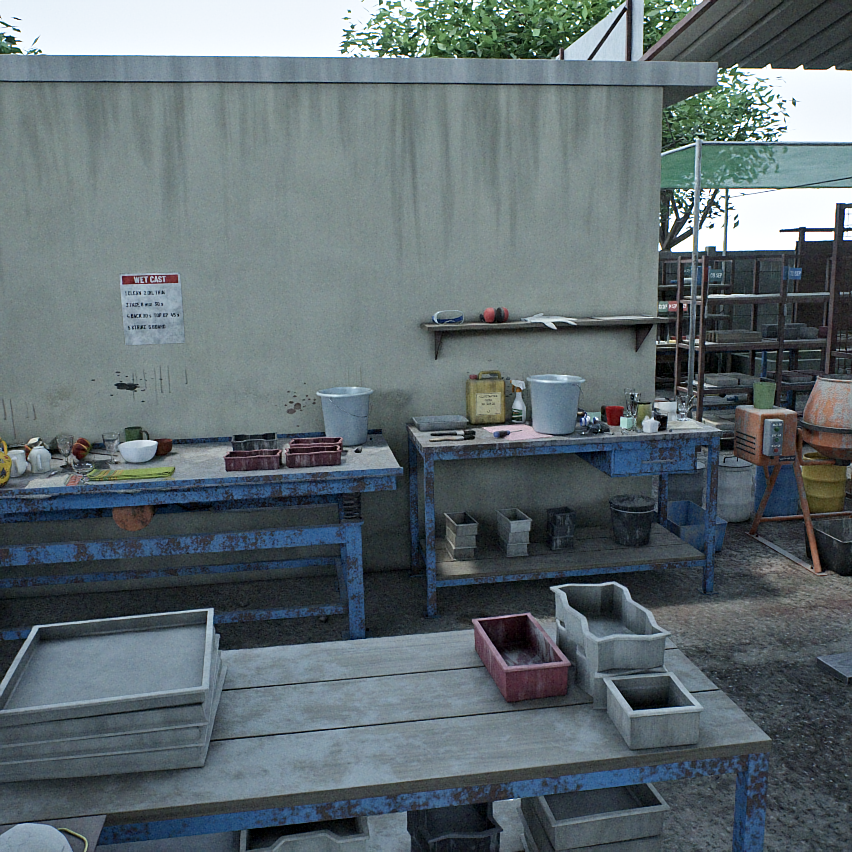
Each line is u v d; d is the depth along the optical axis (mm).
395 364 4480
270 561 4387
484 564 4186
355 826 1553
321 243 4309
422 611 4123
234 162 4175
